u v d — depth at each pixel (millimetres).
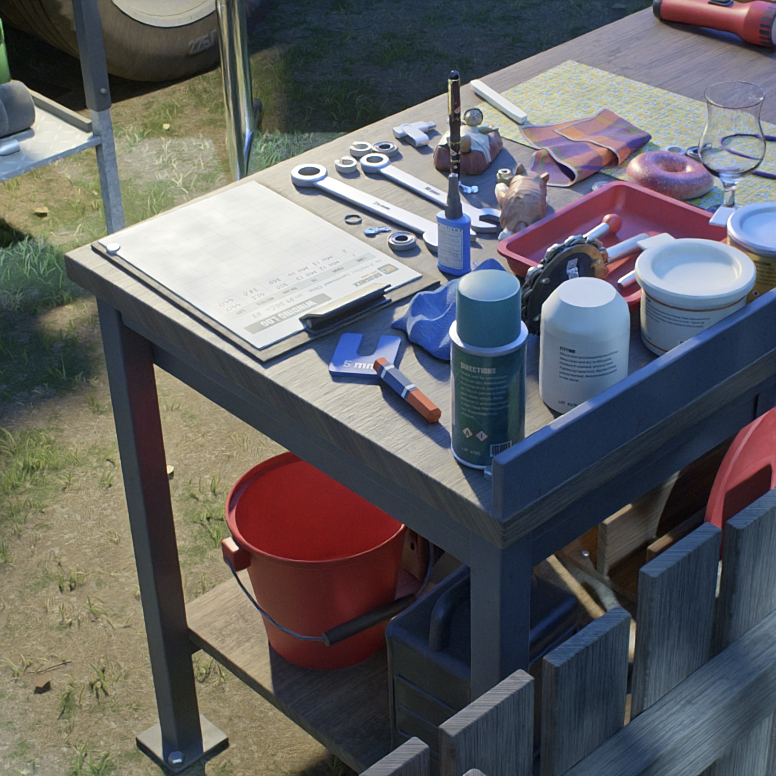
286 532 2111
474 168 1934
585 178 1923
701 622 1448
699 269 1599
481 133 1968
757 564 1477
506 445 1453
